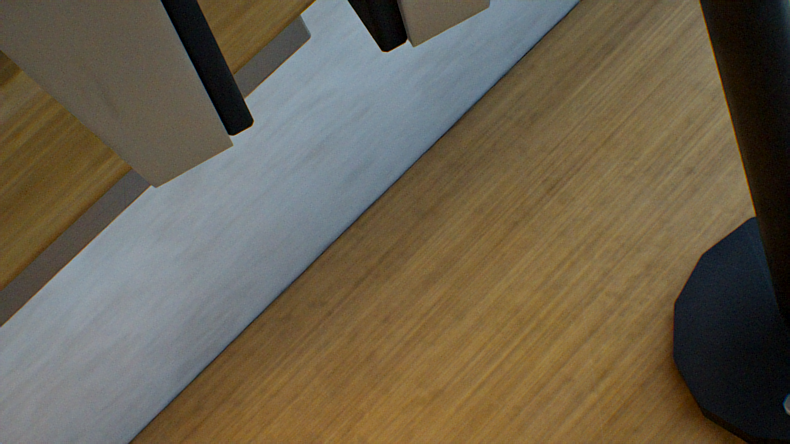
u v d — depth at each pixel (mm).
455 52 411
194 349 389
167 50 86
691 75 400
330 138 392
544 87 417
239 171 375
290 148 384
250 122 97
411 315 379
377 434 358
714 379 327
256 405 377
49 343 355
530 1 424
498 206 393
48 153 249
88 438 376
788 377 319
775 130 274
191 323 384
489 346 364
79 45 82
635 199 378
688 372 332
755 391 321
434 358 367
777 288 319
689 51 407
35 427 362
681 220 368
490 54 422
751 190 297
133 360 376
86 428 374
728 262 347
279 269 399
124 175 269
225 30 265
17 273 256
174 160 95
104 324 364
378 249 398
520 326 364
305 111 382
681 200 373
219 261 383
